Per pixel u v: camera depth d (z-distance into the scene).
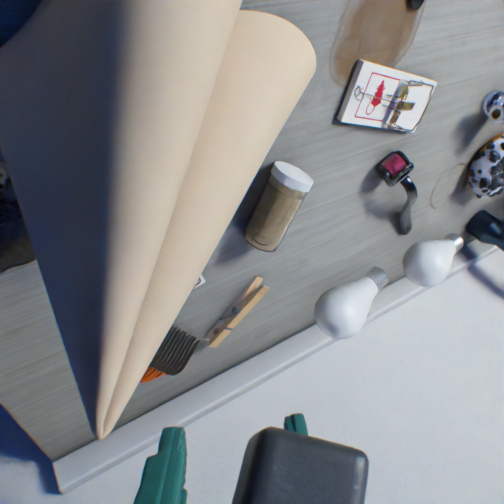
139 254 0.112
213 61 0.148
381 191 0.458
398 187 0.471
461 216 0.605
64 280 0.122
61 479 0.401
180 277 0.132
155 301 0.124
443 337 0.561
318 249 0.455
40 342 0.322
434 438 0.465
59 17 0.180
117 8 0.140
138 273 0.111
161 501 0.182
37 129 0.161
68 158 0.142
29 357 0.324
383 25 0.327
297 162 0.362
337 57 0.321
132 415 0.442
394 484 0.430
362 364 0.525
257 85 0.207
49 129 0.157
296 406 0.482
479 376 0.523
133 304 0.109
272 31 0.241
